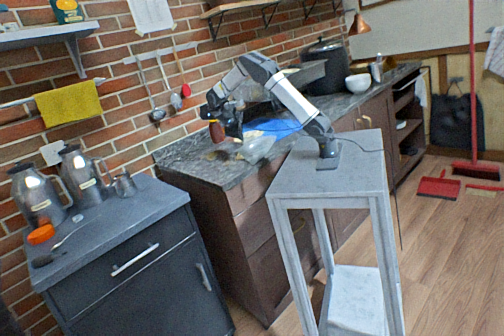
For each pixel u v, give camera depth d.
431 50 2.270
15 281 1.218
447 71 2.265
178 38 1.619
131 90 1.471
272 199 0.896
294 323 1.428
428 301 1.370
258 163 1.209
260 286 1.283
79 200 1.210
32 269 0.900
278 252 1.358
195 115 1.724
